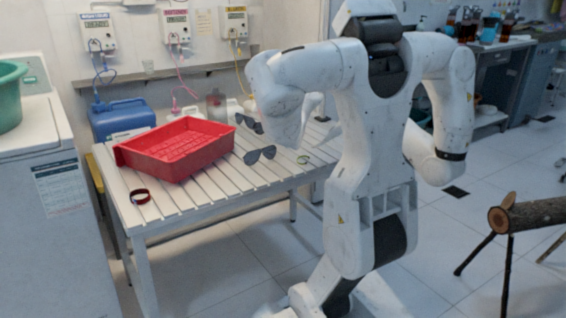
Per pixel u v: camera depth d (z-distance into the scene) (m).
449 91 0.875
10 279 1.208
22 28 1.728
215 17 2.201
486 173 2.870
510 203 1.523
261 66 0.697
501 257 2.022
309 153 1.440
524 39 3.113
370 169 0.821
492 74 3.661
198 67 2.195
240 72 2.433
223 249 2.068
